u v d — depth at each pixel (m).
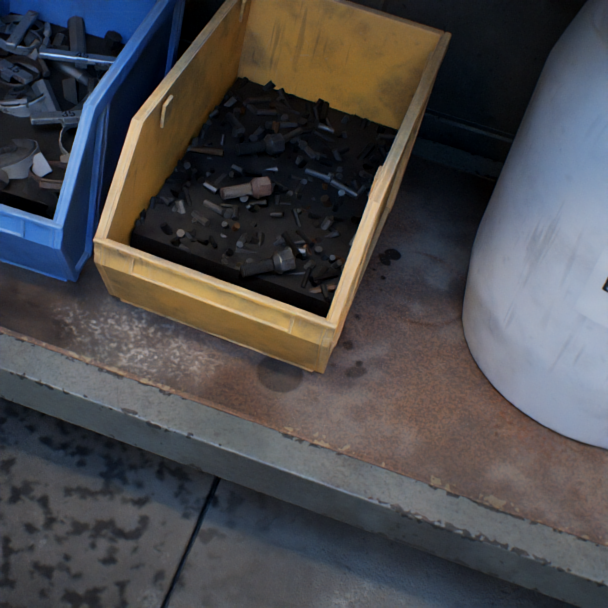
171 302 0.959
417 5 1.226
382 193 0.870
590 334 0.884
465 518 0.901
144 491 1.103
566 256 0.869
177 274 0.906
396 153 0.912
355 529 1.105
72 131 1.067
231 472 0.935
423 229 1.165
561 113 0.845
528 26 1.200
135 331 1.001
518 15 1.196
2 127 1.056
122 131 1.051
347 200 1.048
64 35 1.158
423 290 1.096
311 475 0.911
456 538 0.896
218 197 1.024
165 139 0.983
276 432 0.939
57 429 1.143
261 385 0.975
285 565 1.064
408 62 1.096
